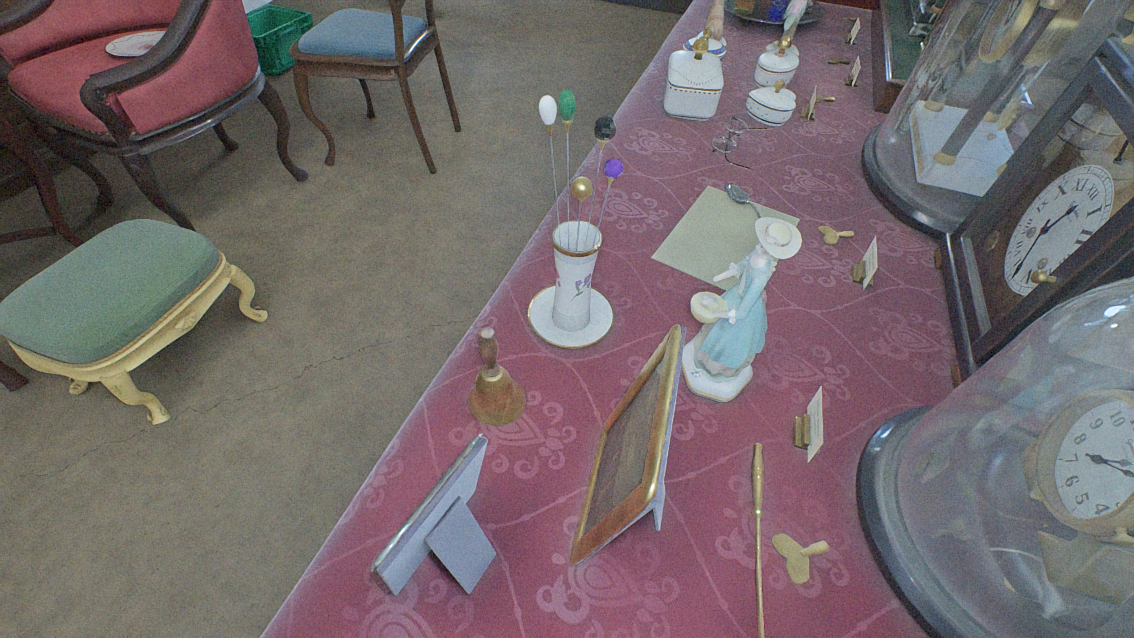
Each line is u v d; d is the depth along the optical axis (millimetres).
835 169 769
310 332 1486
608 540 321
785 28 975
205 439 1254
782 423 476
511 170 2076
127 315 1119
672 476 438
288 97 2417
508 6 3333
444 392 477
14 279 1584
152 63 1307
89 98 1242
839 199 718
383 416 1313
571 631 359
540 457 444
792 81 969
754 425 473
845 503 427
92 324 1081
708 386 485
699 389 487
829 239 654
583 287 489
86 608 1008
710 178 741
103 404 1308
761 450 449
